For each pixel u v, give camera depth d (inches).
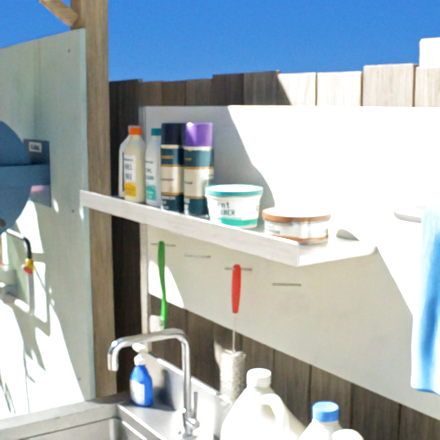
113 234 102.94
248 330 65.05
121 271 101.83
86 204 74.63
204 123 62.86
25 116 100.04
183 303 74.41
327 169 54.42
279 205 59.70
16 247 108.57
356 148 51.63
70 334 92.75
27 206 102.49
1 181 89.97
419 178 47.00
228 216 56.65
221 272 67.91
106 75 86.23
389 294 50.18
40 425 74.41
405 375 49.50
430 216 40.51
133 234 97.54
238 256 65.33
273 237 48.68
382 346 51.16
